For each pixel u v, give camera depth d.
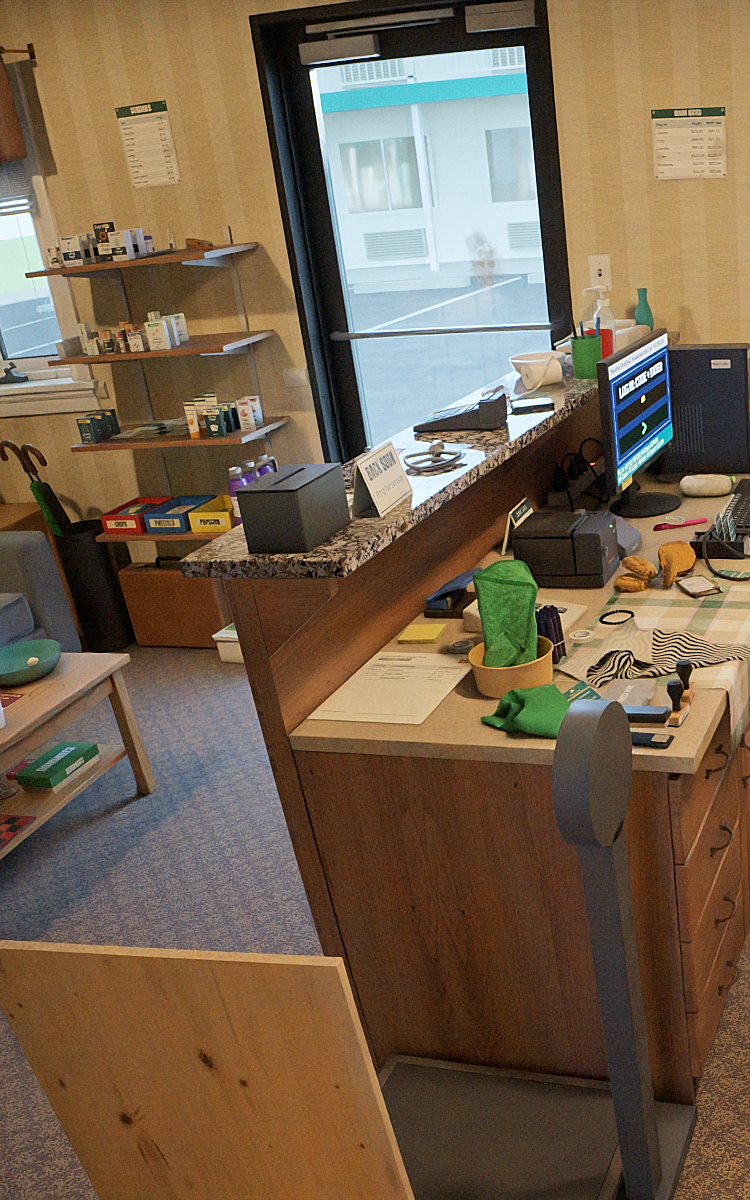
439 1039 2.269
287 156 3.465
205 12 3.207
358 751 1.926
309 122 3.447
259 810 3.241
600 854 1.610
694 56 3.087
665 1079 2.209
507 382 2.893
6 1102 2.262
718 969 2.267
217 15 3.208
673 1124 2.156
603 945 1.698
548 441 2.994
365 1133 1.456
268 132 3.386
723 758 2.160
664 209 3.341
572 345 2.839
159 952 1.331
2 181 3.540
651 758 1.830
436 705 2.000
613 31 3.083
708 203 3.310
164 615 4.221
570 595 2.427
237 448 4.012
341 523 1.862
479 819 1.956
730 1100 2.252
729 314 3.484
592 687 2.040
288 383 3.836
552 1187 1.995
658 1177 2.012
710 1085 2.289
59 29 3.290
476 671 2.009
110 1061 1.435
